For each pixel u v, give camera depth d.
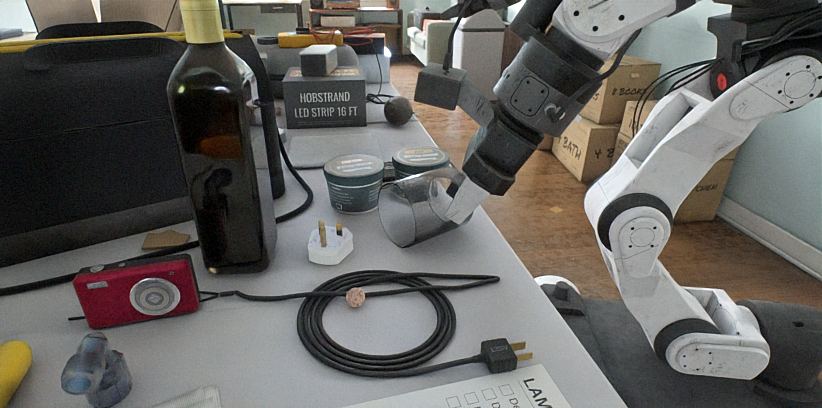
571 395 0.353
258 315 0.434
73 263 0.511
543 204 2.251
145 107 0.525
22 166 0.478
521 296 0.461
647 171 0.867
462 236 0.566
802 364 0.987
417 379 0.367
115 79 0.517
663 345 1.015
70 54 0.462
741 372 0.985
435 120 3.527
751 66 0.774
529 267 1.769
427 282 0.474
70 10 0.918
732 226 2.063
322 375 0.370
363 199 0.603
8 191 0.480
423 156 0.649
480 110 0.485
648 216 0.863
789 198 1.824
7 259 0.501
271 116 0.610
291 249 0.538
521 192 2.373
